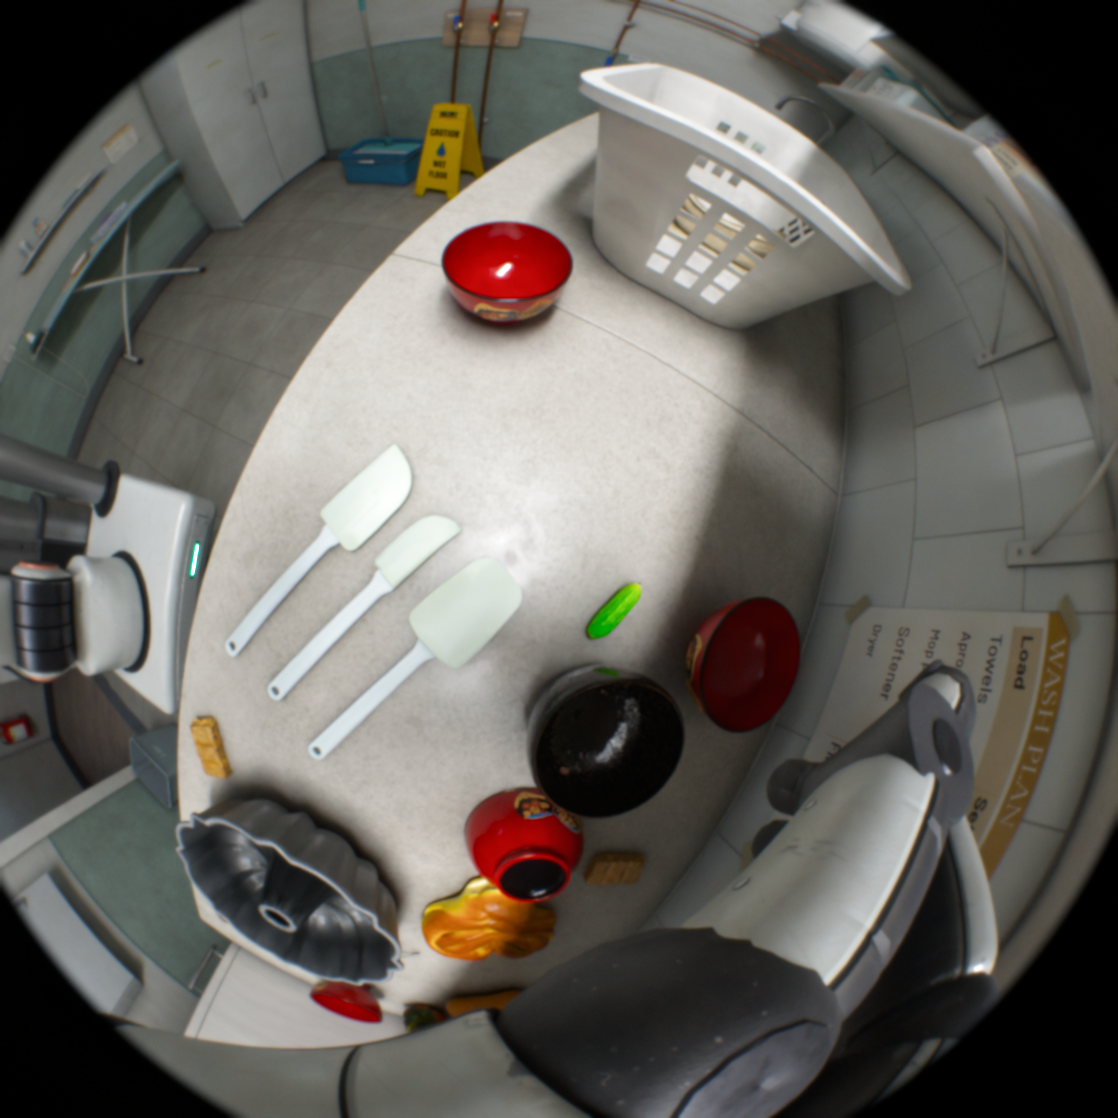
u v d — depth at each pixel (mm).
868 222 170
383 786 291
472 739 307
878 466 324
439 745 302
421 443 309
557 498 326
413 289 311
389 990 259
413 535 294
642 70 120
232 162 496
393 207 1200
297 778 276
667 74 152
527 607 319
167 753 777
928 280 196
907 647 223
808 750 289
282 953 171
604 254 338
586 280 342
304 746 280
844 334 419
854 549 338
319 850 215
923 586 225
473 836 272
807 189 267
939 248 141
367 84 496
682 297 340
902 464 283
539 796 299
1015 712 76
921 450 253
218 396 1061
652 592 337
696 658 278
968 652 150
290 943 194
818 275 200
